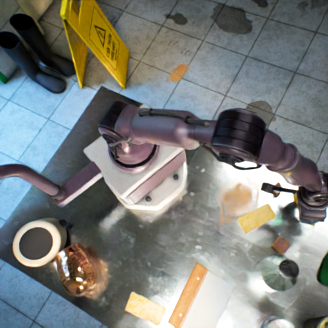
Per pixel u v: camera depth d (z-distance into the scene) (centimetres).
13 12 204.9
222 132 48.2
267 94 197.0
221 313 85.1
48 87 209.4
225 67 206.9
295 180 60.4
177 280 89.3
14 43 196.8
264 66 204.1
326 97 192.3
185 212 95.6
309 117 189.0
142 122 60.3
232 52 210.3
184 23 222.5
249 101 196.6
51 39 228.9
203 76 206.3
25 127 206.0
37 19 233.7
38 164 195.9
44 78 208.2
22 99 213.6
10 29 207.4
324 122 187.0
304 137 185.0
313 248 88.9
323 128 185.7
